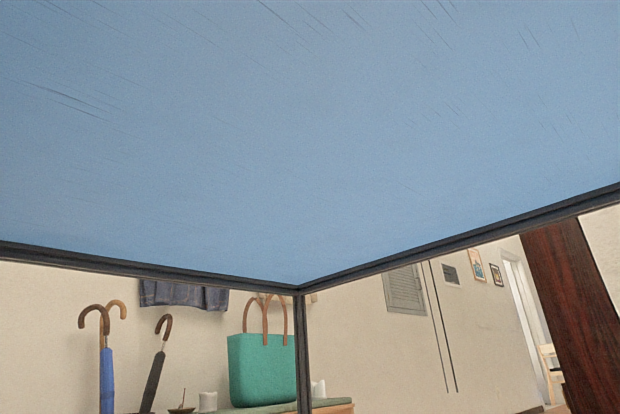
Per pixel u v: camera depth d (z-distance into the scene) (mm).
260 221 807
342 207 773
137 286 1718
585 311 1583
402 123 529
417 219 863
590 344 1544
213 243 905
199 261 1021
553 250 1728
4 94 426
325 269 1197
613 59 447
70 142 513
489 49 419
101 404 1339
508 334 4679
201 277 1102
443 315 3664
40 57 383
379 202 764
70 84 419
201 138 527
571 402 1544
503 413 3840
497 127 557
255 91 451
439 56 423
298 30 378
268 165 603
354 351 2586
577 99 509
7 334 1341
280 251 1000
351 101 479
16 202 651
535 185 745
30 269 1451
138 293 1710
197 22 362
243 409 1529
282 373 1784
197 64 408
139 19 353
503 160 646
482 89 479
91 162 560
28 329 1383
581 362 1550
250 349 1691
